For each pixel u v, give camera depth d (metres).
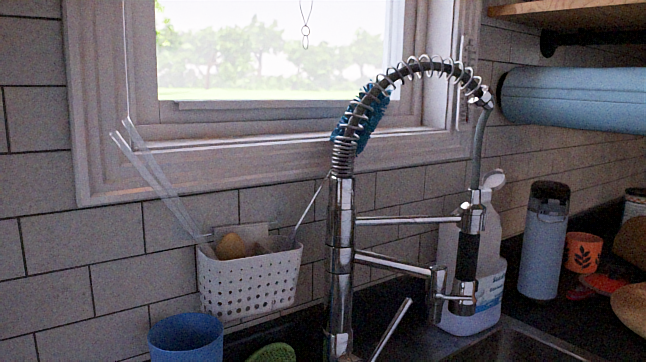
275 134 0.654
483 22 0.835
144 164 0.493
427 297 0.610
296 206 0.647
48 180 0.448
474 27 0.796
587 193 1.286
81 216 0.474
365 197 0.728
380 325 0.776
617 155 1.382
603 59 1.195
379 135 0.712
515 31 0.907
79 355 0.498
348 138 0.564
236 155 0.561
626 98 0.696
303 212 0.606
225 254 0.547
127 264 0.513
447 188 0.859
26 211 0.440
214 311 0.526
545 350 0.774
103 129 0.460
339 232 0.585
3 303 0.441
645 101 0.674
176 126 0.577
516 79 0.851
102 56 0.446
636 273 1.077
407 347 0.753
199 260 0.534
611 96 0.714
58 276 0.470
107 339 0.514
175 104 0.581
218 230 0.563
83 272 0.485
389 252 0.790
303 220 0.660
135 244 0.515
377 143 0.707
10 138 0.421
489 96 0.586
